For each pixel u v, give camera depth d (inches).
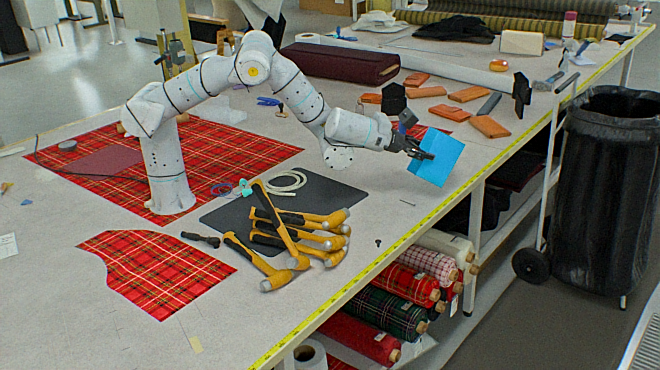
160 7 183.09
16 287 64.14
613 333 102.04
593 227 103.28
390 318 85.13
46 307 60.83
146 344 55.26
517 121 99.30
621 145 91.91
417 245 92.26
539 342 100.92
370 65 116.54
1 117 214.64
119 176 86.70
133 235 72.44
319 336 88.40
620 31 148.44
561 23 143.24
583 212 102.07
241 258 67.09
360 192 79.46
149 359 53.49
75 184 85.78
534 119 99.74
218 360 52.99
